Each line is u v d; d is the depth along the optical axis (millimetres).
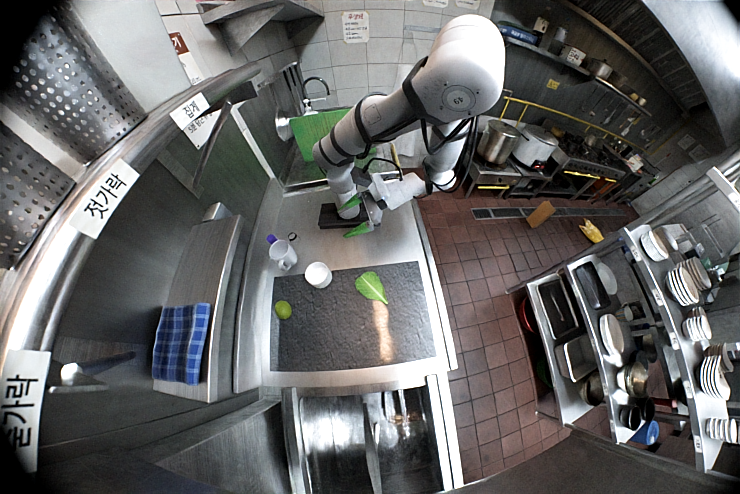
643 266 420
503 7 633
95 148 59
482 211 1951
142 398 142
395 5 685
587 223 1838
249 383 412
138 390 141
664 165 1467
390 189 456
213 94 125
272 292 609
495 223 1830
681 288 281
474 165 1611
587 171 1484
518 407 1040
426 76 137
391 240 715
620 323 664
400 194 458
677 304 321
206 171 363
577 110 1324
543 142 1329
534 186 1953
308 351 525
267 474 274
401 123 208
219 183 418
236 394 366
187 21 162
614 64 744
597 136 1538
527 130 1398
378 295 611
